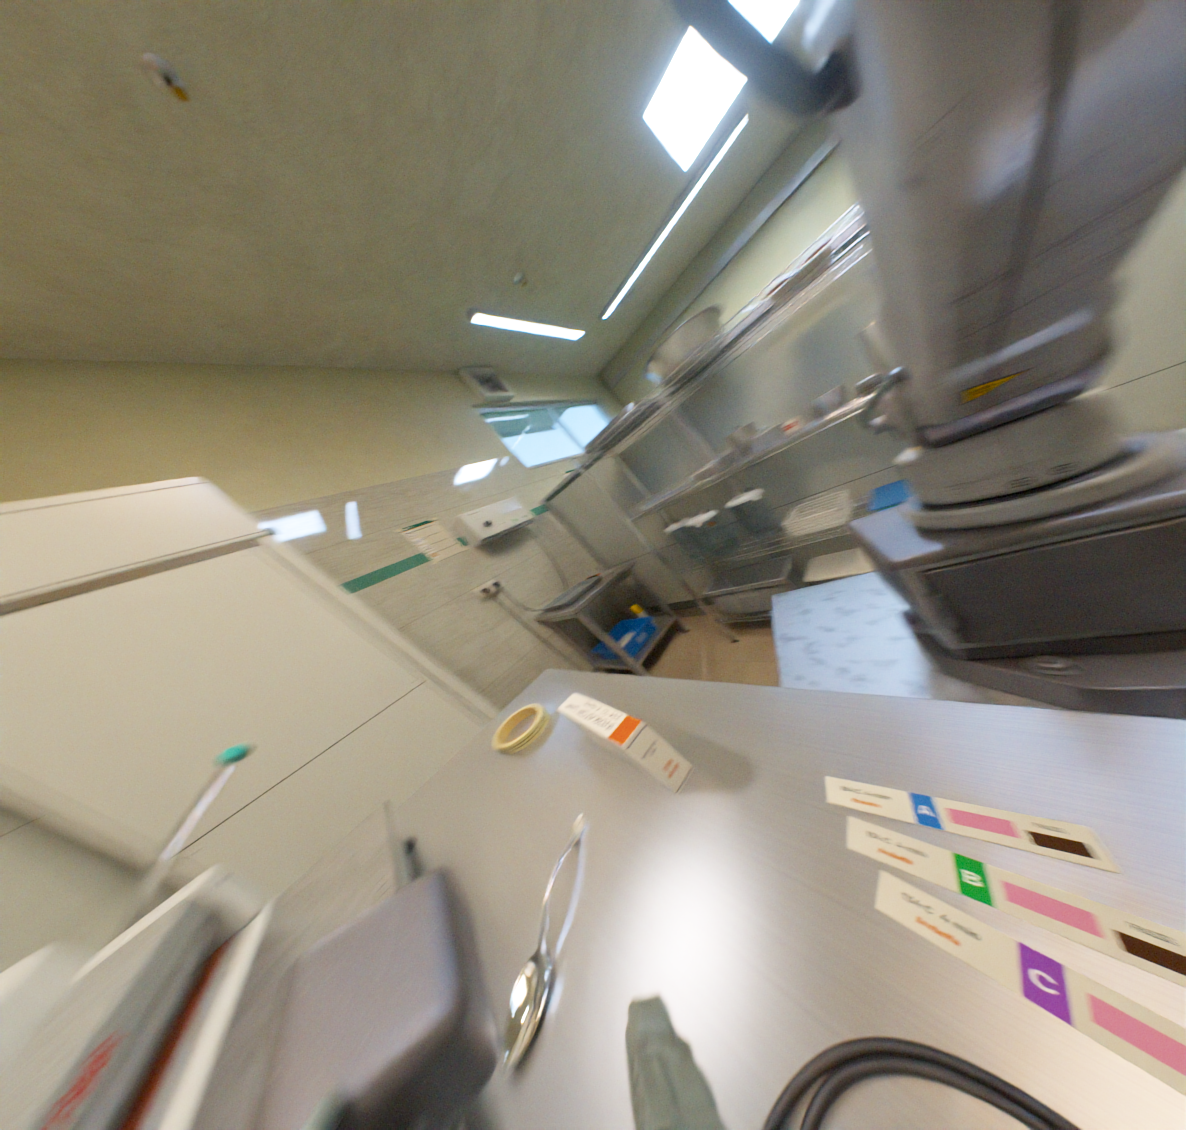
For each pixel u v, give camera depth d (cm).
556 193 142.9
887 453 106.5
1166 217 60.8
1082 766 15.2
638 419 125.7
